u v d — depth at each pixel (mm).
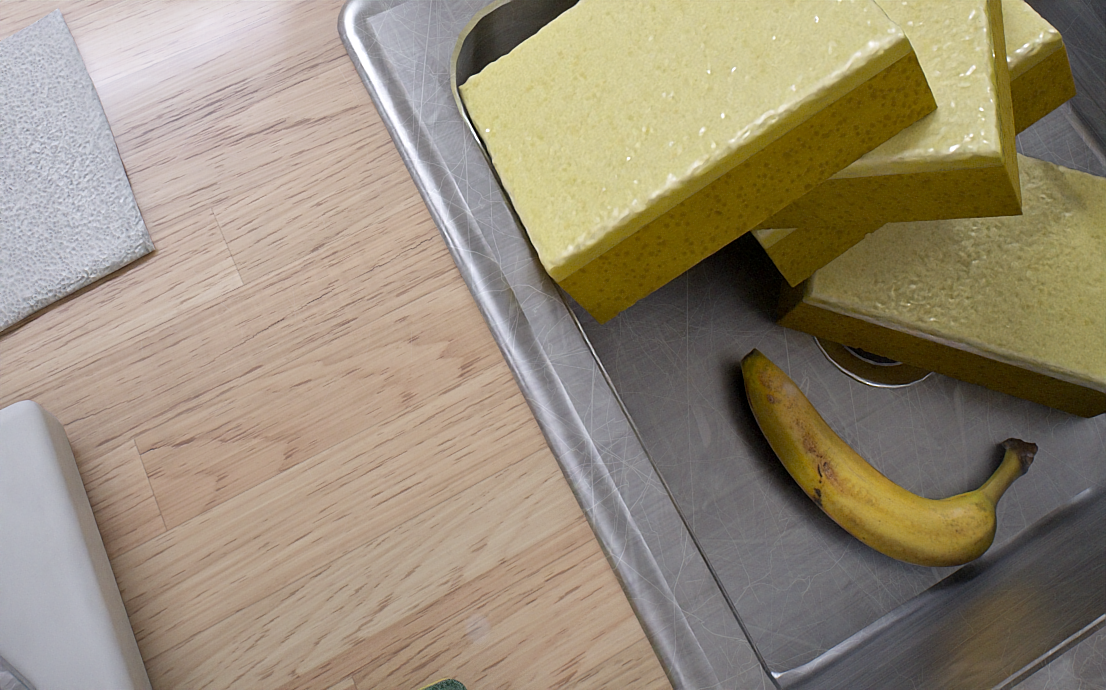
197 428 537
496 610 507
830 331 721
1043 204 712
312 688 491
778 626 660
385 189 594
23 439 474
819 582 671
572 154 572
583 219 549
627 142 559
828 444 673
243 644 498
